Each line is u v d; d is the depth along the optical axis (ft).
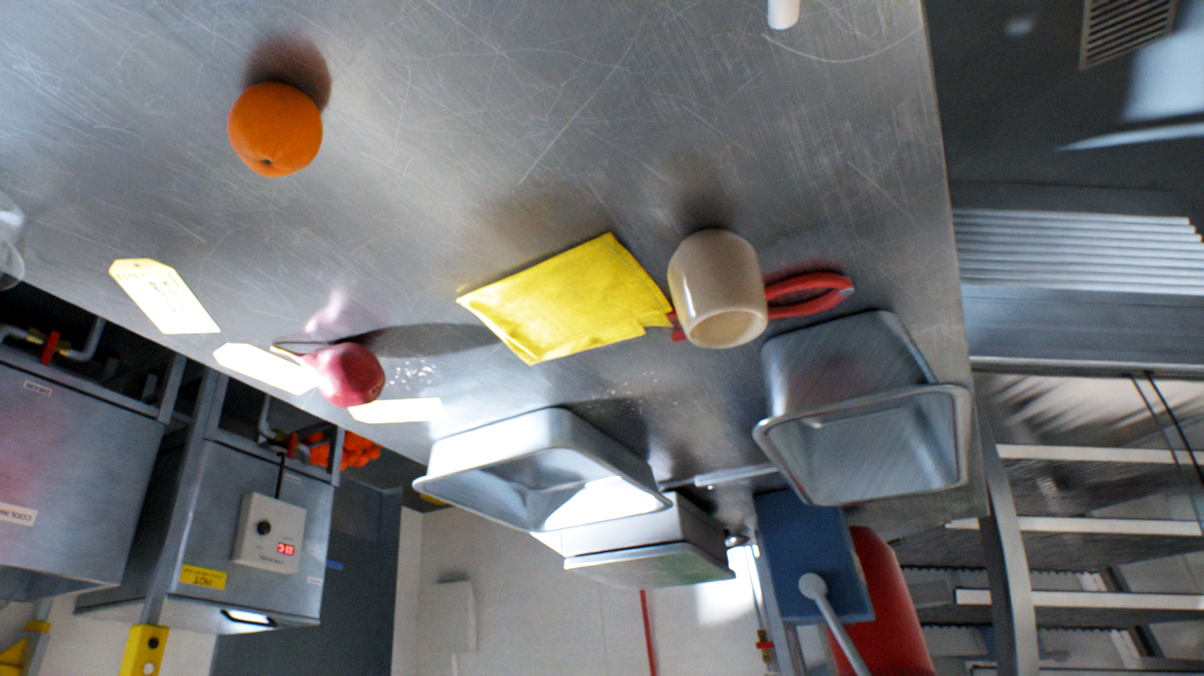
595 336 2.135
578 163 1.495
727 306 1.509
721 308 1.513
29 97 1.359
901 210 1.614
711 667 8.687
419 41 1.235
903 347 1.870
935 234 1.690
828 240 1.716
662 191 1.569
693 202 1.600
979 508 3.714
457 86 1.321
